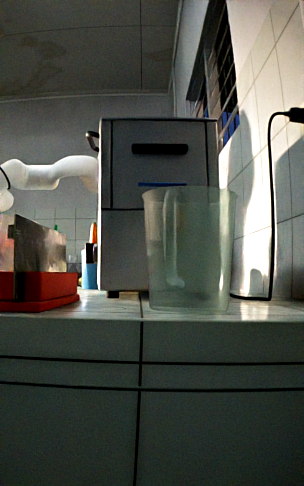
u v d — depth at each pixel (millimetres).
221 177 1460
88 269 1053
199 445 361
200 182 620
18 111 3871
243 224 1155
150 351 359
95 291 923
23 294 415
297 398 346
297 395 345
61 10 2393
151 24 2532
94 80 3530
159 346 358
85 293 819
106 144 639
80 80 3535
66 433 378
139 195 635
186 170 622
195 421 361
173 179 626
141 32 2654
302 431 345
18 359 377
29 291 406
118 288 645
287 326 340
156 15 2410
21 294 409
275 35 726
